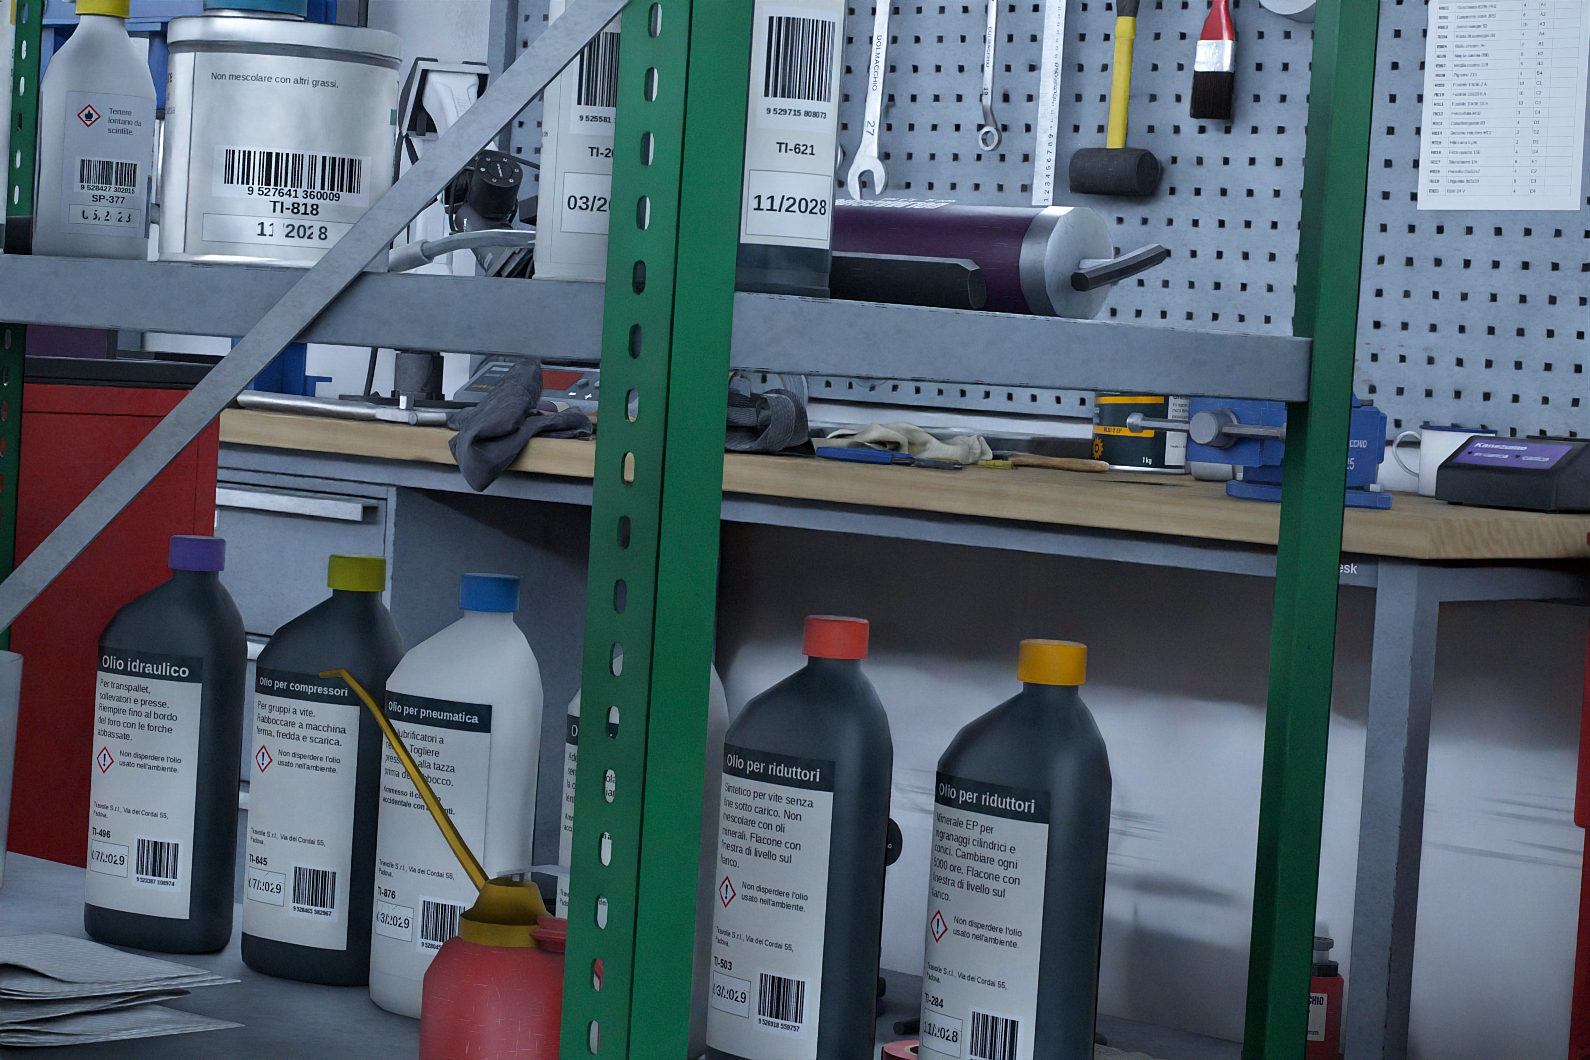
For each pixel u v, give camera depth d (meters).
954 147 4.571
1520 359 4.037
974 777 1.705
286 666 2.026
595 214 1.636
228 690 2.088
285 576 4.453
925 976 1.736
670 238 1.370
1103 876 1.701
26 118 2.439
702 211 1.379
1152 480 3.963
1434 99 4.109
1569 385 3.996
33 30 2.434
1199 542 3.563
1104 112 4.417
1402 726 3.398
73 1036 1.822
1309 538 1.731
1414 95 4.128
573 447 4.071
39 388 2.602
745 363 1.412
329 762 2.011
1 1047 1.796
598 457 1.395
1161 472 4.235
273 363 5.161
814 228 1.515
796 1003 1.757
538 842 4.559
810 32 1.506
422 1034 1.627
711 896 1.862
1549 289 4.013
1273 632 1.777
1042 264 1.699
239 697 2.098
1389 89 4.150
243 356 1.531
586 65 1.633
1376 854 3.416
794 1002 1.758
